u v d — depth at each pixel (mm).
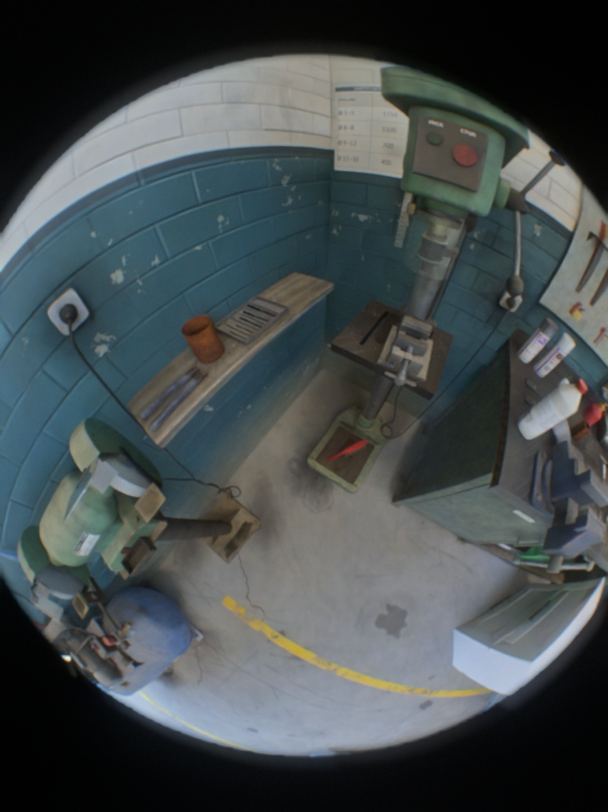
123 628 321
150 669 322
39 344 216
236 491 1252
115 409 460
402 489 1236
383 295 946
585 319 352
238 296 653
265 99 193
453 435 915
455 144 106
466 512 706
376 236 736
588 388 480
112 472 267
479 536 806
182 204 326
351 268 929
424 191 203
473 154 101
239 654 716
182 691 435
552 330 448
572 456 311
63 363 286
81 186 110
